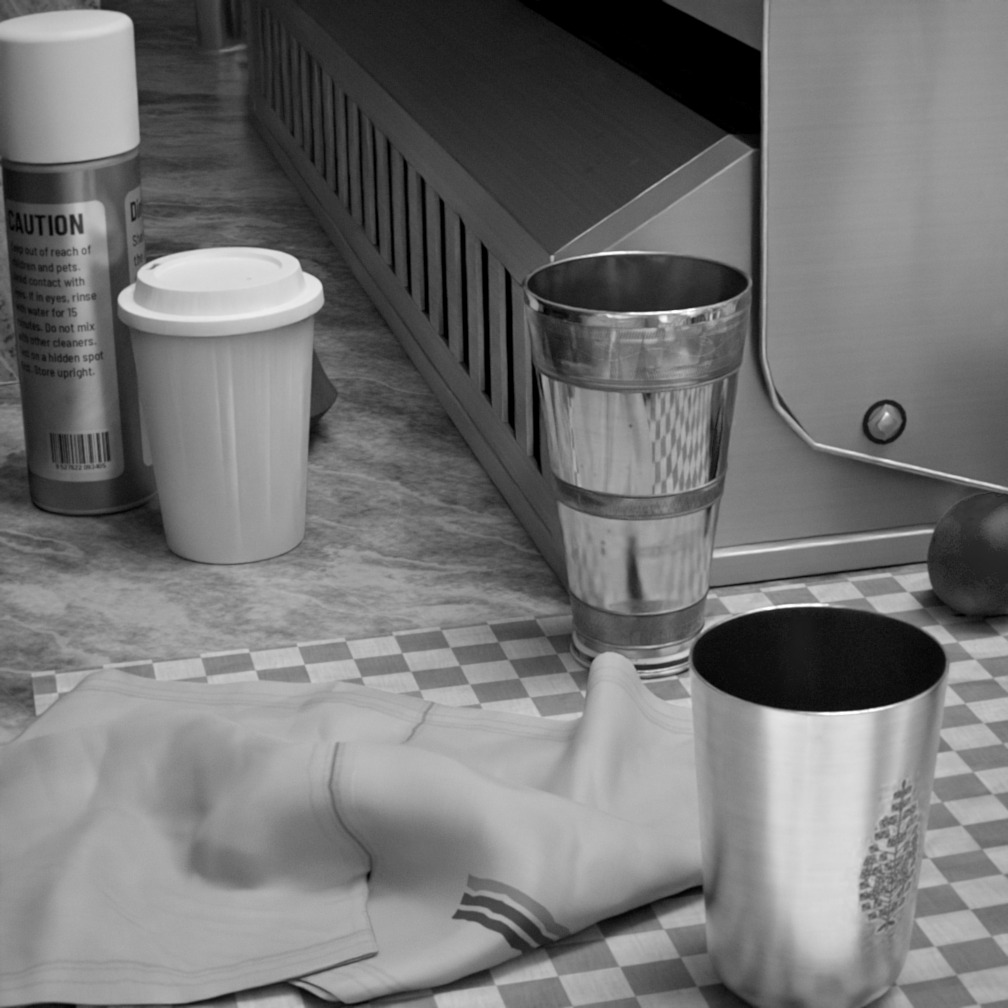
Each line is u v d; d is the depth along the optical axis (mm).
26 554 1106
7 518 1150
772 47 967
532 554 1092
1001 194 1014
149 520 1143
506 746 906
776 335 1013
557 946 775
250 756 822
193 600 1051
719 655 733
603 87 1157
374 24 1505
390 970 745
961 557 989
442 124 1253
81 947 761
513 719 927
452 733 917
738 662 740
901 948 722
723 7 1014
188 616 1035
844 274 1011
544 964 765
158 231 1662
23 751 887
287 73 1764
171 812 846
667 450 918
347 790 795
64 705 945
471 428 1214
